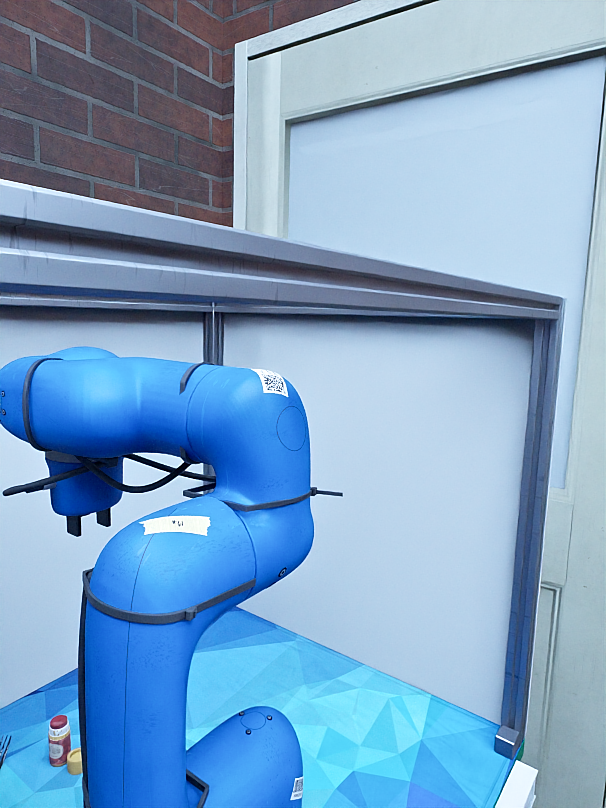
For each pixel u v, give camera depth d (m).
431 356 0.862
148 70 1.190
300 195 1.293
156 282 0.197
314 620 1.057
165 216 0.198
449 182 1.089
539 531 0.762
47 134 1.024
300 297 0.267
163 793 0.322
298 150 1.284
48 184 1.036
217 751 0.415
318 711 0.874
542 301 0.641
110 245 0.189
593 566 0.992
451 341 0.840
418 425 0.887
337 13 1.171
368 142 1.180
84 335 0.908
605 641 0.993
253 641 1.058
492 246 1.055
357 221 1.215
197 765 0.401
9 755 0.772
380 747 0.804
